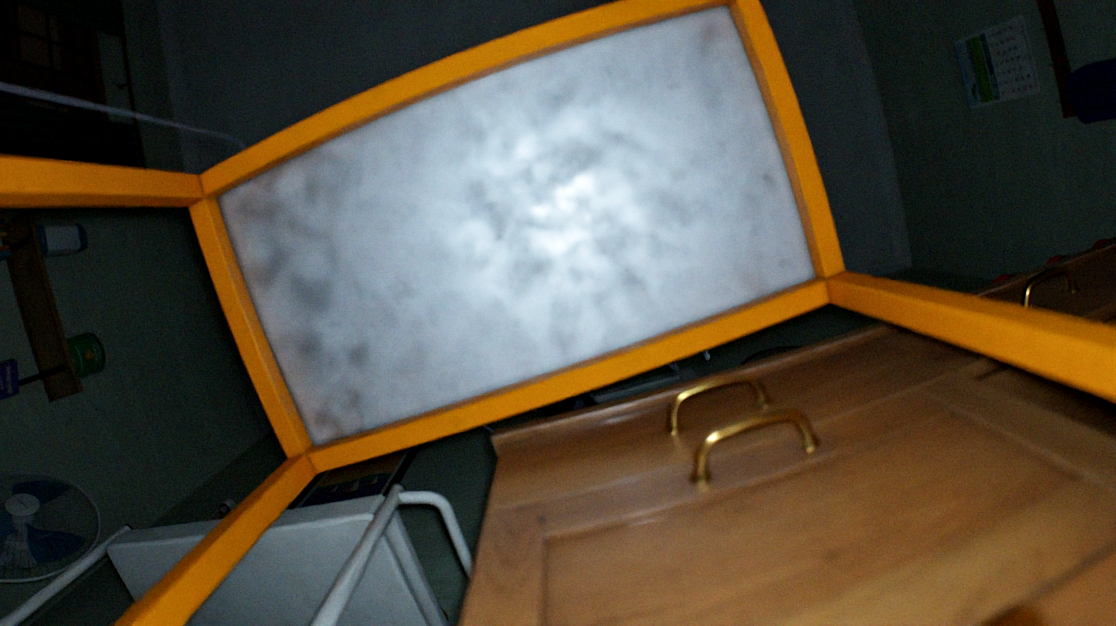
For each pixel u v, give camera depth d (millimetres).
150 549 632
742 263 622
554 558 394
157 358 1957
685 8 544
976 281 1931
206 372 2282
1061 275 594
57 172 345
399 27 2360
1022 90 1419
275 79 2395
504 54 550
